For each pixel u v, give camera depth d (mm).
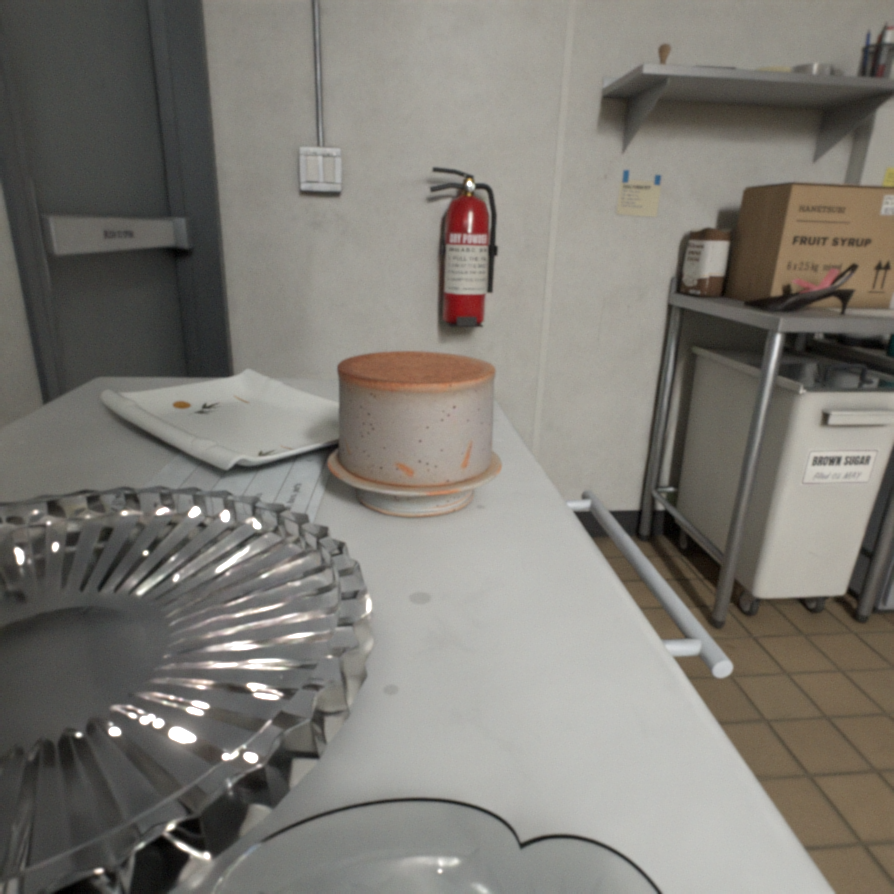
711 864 207
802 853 214
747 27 1788
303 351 1962
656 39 1774
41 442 576
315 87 1726
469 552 404
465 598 353
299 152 1734
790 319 1460
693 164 1897
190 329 1815
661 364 2100
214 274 1783
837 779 1285
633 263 1978
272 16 1661
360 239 1870
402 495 421
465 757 246
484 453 452
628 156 1870
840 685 1558
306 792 229
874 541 1846
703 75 1543
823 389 1868
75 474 506
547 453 2165
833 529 1679
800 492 1625
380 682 286
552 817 222
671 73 1534
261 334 1932
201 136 1665
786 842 217
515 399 2088
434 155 1814
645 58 1787
